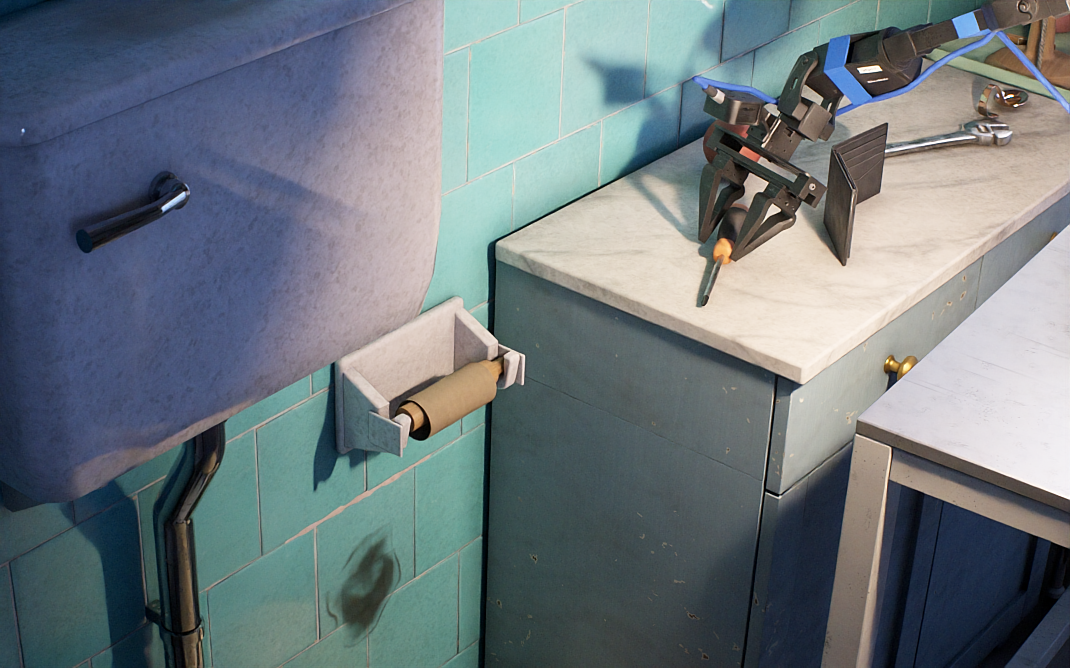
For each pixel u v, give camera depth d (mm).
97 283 1451
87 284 1443
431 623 2291
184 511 1776
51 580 1772
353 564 2131
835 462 2074
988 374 1910
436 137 1707
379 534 2150
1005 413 1847
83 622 1824
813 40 2527
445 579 2282
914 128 2416
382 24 1601
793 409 1950
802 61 2061
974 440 1805
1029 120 2455
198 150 1487
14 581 1734
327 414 2008
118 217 1406
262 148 1541
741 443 1999
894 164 2321
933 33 1933
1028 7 1810
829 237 2148
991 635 2703
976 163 2333
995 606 2696
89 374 1476
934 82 2551
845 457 2090
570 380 2123
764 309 2002
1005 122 2446
